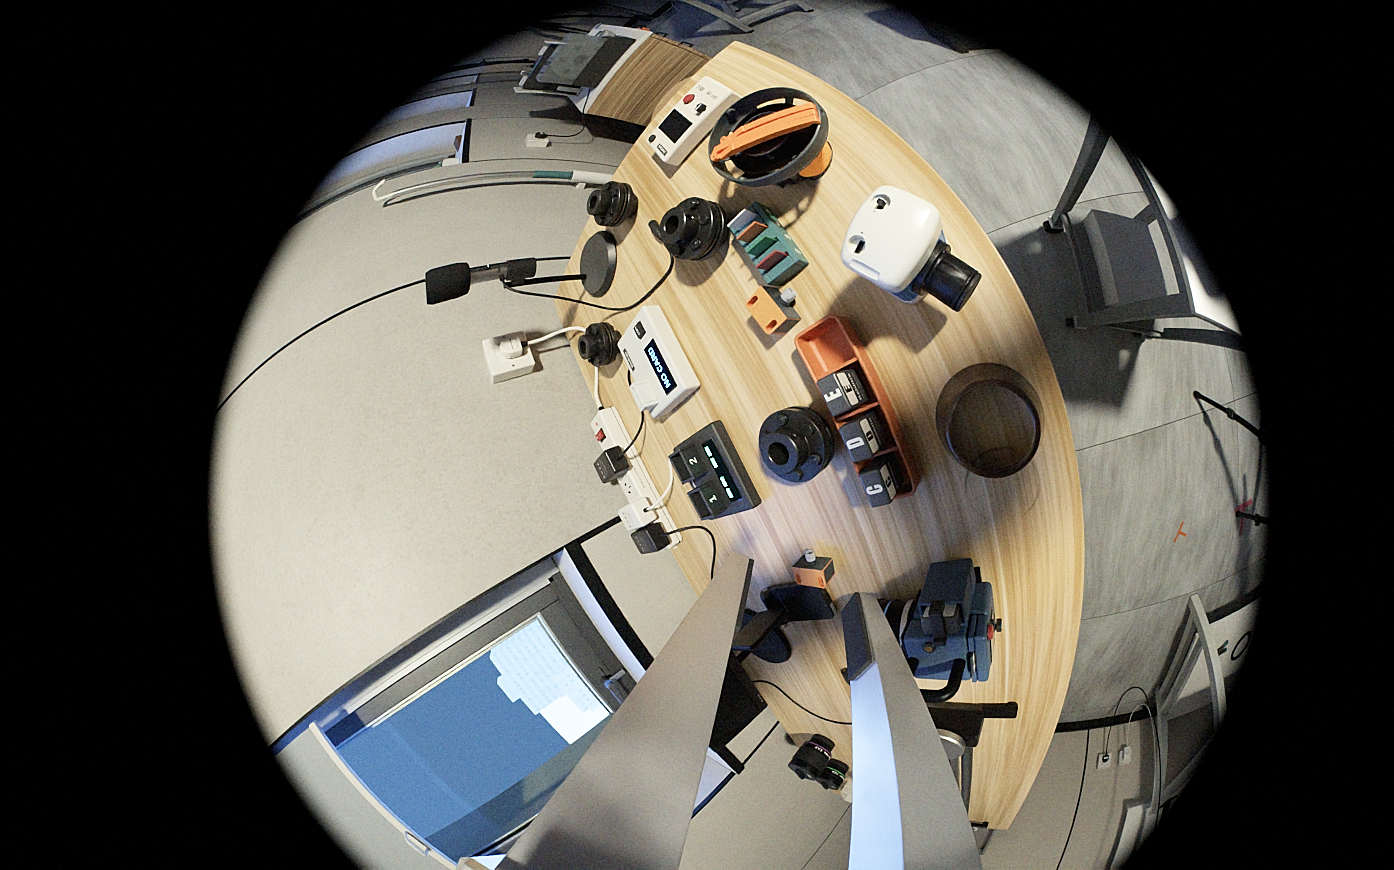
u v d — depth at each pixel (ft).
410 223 0.801
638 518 1.532
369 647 0.700
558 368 1.690
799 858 1.954
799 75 0.296
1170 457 1.099
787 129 0.353
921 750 0.178
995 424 0.607
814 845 2.128
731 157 0.501
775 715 2.159
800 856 1.970
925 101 0.922
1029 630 0.702
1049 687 0.674
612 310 1.311
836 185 0.532
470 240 1.228
